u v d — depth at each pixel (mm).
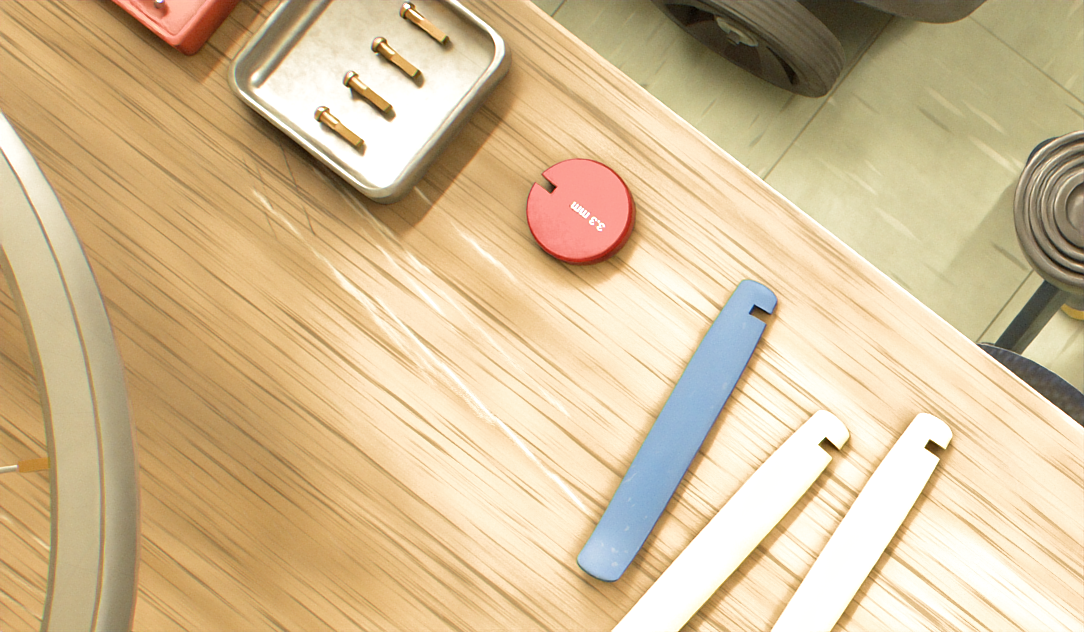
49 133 688
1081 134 1292
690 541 675
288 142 688
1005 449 677
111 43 691
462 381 680
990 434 678
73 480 535
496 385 680
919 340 681
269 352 681
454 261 684
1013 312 1592
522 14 691
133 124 688
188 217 686
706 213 685
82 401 537
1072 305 1513
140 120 688
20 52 691
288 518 677
